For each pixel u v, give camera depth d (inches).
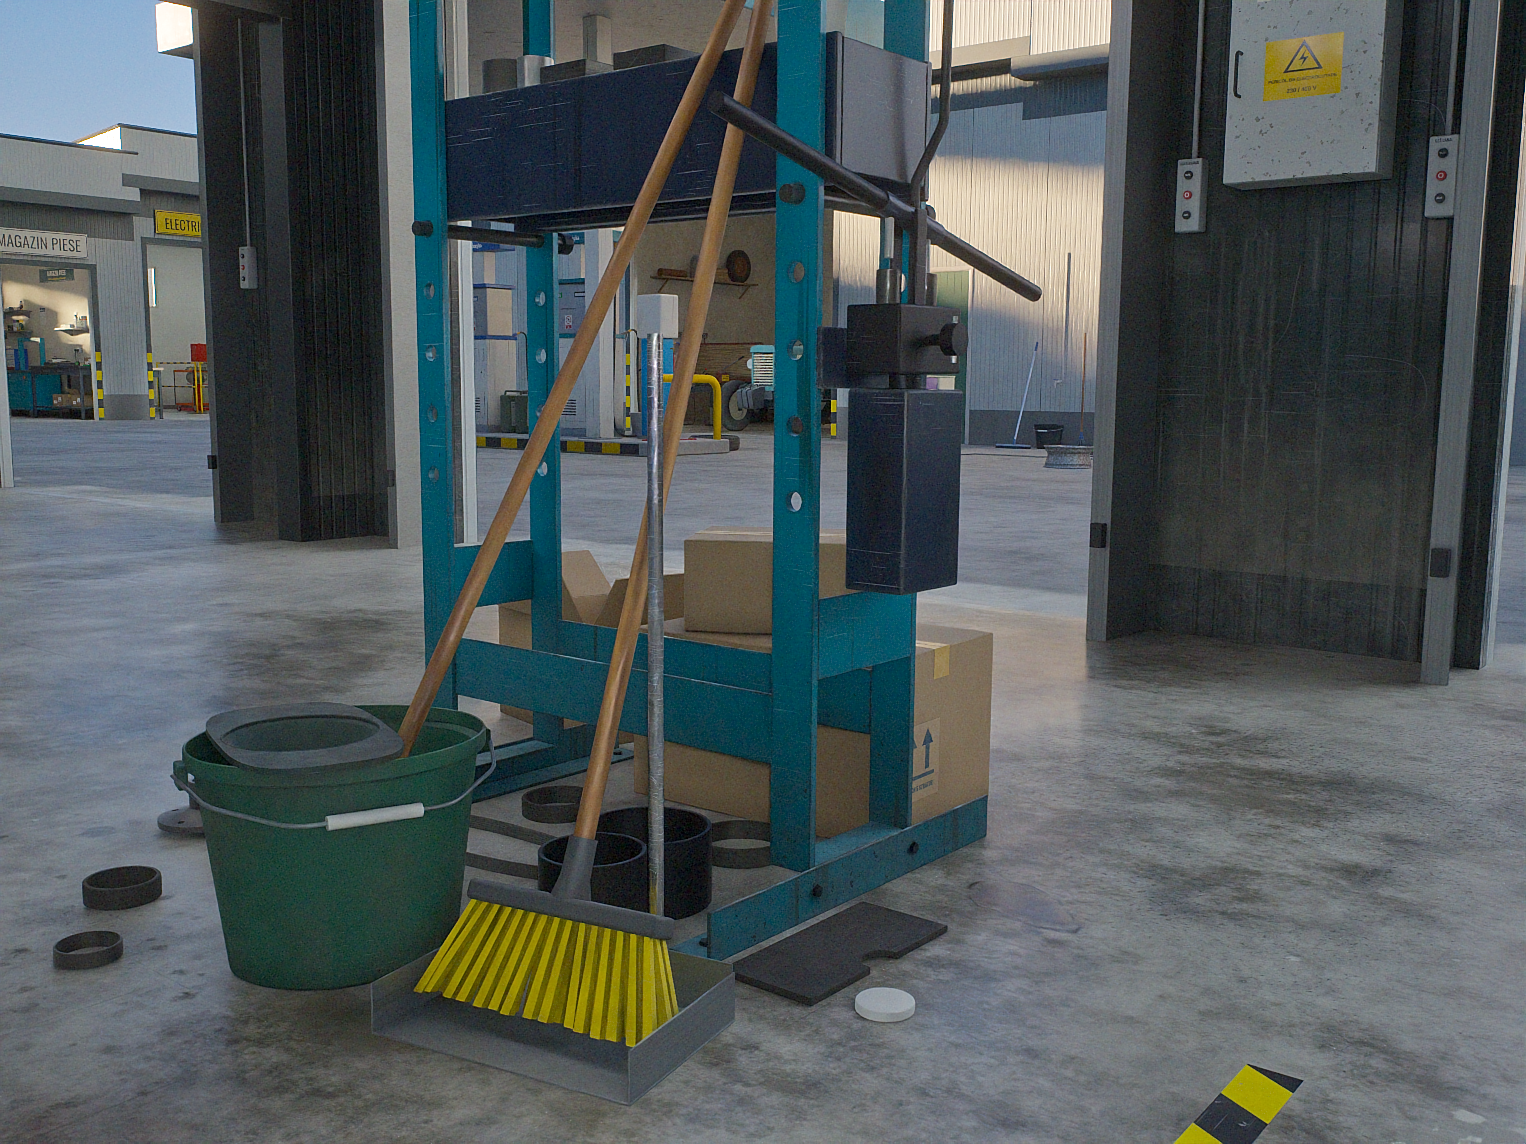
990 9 628.36
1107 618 160.62
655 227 978.86
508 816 94.41
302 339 246.11
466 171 89.18
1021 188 643.33
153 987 67.50
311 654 148.93
